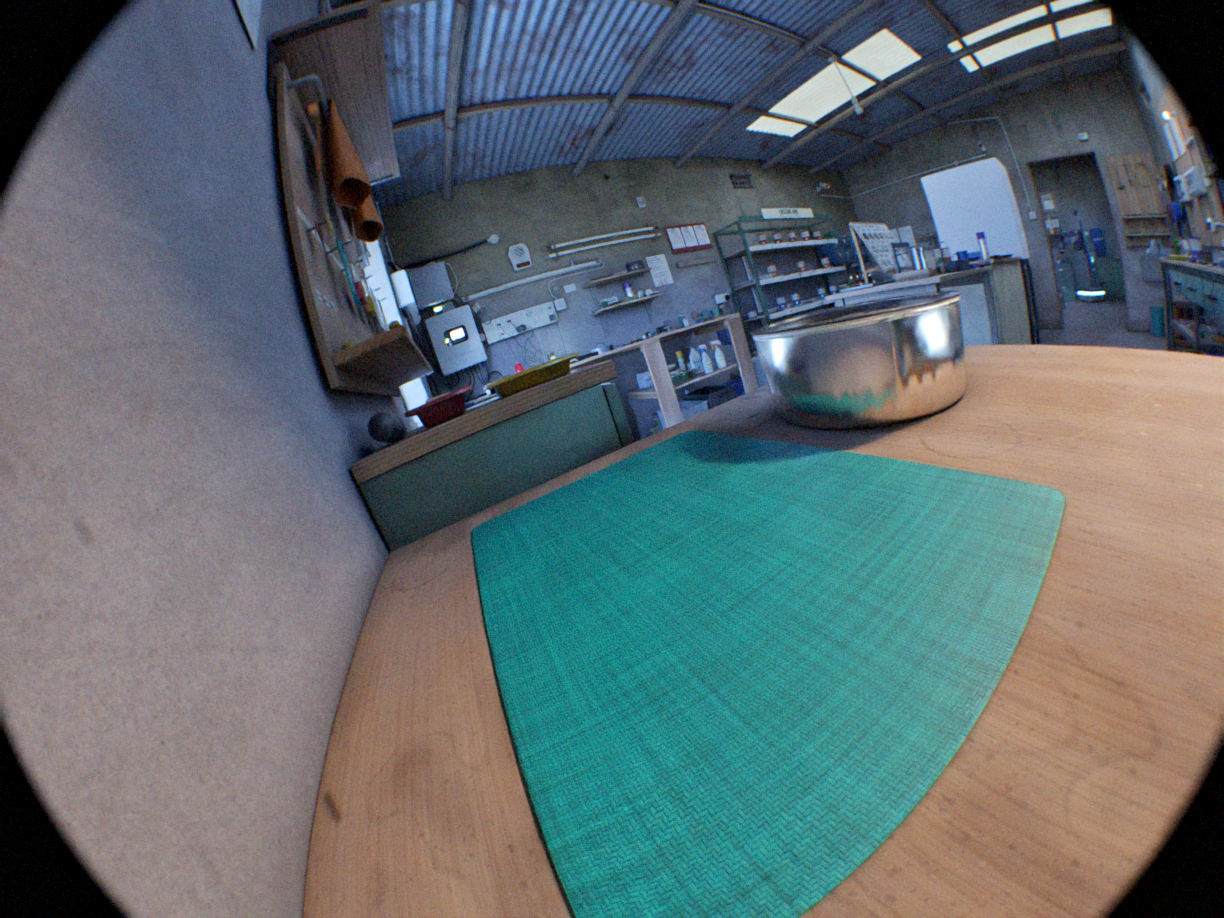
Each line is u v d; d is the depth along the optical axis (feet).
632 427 11.482
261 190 0.758
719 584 0.548
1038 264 8.015
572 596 0.644
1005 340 5.330
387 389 2.117
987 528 0.392
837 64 5.808
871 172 12.765
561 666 0.484
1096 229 8.322
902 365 0.766
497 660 0.529
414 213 8.152
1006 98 5.337
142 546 0.225
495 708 0.439
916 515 0.499
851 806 0.195
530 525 1.023
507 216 9.146
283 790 0.263
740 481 0.857
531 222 9.430
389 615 0.764
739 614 0.474
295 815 0.250
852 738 0.253
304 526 0.701
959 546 0.396
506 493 1.384
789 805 0.220
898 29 3.903
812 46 4.822
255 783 0.228
